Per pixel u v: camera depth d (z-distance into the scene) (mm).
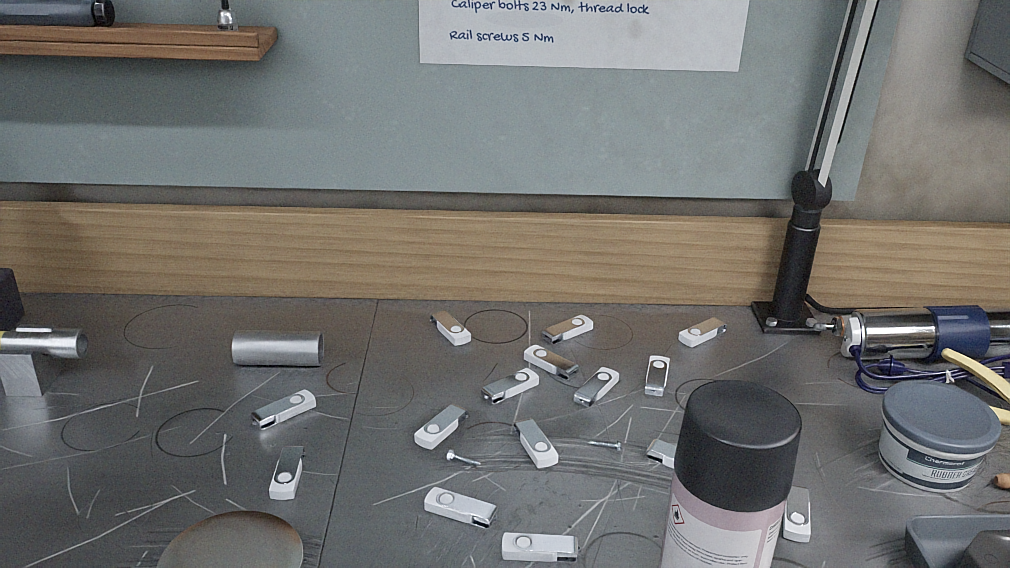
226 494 702
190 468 727
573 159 889
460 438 771
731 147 886
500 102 859
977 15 857
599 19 821
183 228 923
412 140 877
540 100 859
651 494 718
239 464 733
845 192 912
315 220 921
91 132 867
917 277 967
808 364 887
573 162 891
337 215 919
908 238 943
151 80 843
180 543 642
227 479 717
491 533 675
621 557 658
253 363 844
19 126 863
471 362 871
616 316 955
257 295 964
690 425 492
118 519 675
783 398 508
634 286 966
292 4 811
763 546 510
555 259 948
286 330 910
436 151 883
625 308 970
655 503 709
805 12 822
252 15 815
